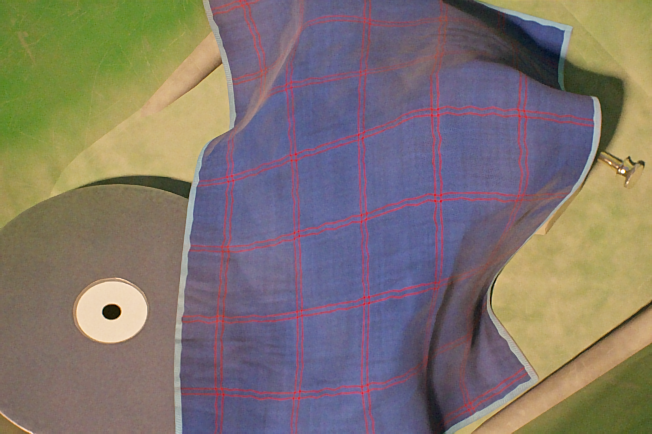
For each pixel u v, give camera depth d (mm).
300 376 1176
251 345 1186
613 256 1272
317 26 1262
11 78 1247
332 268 1180
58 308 1199
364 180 1179
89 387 1167
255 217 1229
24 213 1239
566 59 1322
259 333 1191
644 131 1303
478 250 1165
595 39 1327
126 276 1214
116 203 1245
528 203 1169
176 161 1298
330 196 1194
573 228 1279
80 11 1251
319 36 1256
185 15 1308
